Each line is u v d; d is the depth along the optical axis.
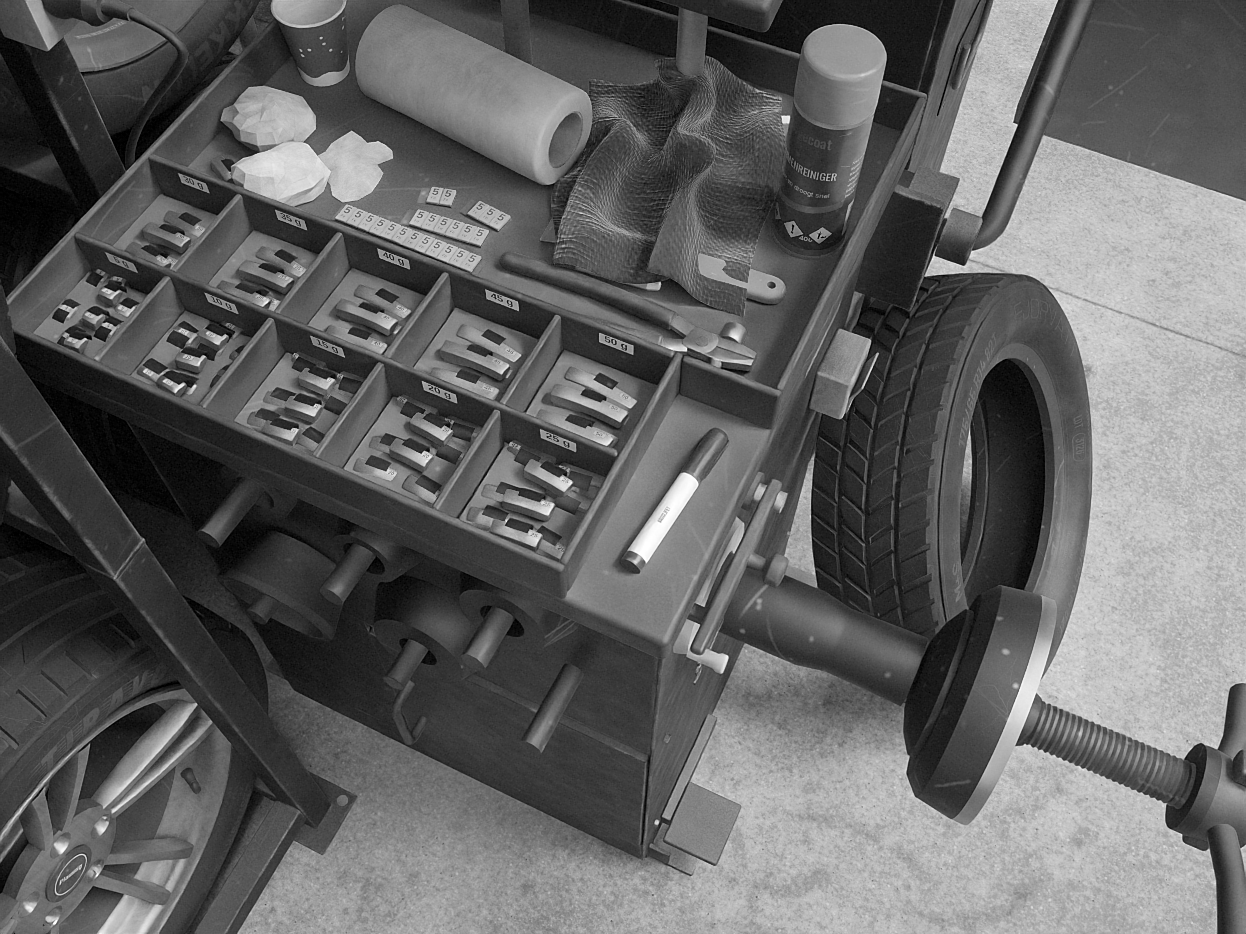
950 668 0.935
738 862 1.599
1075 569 1.686
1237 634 1.778
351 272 1.019
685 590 0.872
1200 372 2.036
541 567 0.835
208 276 1.015
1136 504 1.896
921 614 1.349
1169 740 1.690
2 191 1.402
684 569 0.881
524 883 1.582
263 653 1.753
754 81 1.155
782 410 0.960
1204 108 1.287
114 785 1.284
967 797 0.915
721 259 1.023
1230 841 0.900
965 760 0.903
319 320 0.992
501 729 1.350
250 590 1.180
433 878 1.585
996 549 1.813
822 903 1.571
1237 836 0.911
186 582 1.813
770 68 1.134
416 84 1.058
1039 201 2.245
